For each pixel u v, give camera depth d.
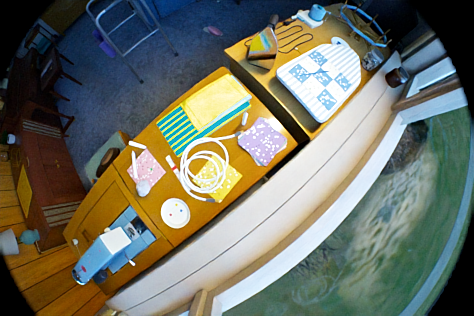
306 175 0.489
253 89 0.674
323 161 0.490
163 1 1.083
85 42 1.425
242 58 0.572
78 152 1.359
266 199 0.487
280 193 0.488
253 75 0.568
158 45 1.394
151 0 1.001
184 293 0.476
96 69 1.396
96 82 1.388
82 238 0.568
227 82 0.576
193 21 1.404
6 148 0.593
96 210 0.573
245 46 0.574
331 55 0.492
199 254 0.482
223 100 0.574
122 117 1.366
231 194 0.573
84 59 1.409
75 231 0.570
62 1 0.772
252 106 0.584
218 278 0.479
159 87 1.373
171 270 0.480
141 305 0.473
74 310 0.553
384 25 0.625
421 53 0.336
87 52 1.414
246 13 1.405
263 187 0.489
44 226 0.595
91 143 1.360
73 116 1.330
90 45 1.419
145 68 1.384
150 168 0.576
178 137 0.579
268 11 1.407
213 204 0.572
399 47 0.937
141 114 1.365
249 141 0.566
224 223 0.486
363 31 0.538
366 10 0.630
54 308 0.411
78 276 0.363
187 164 0.565
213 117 0.570
